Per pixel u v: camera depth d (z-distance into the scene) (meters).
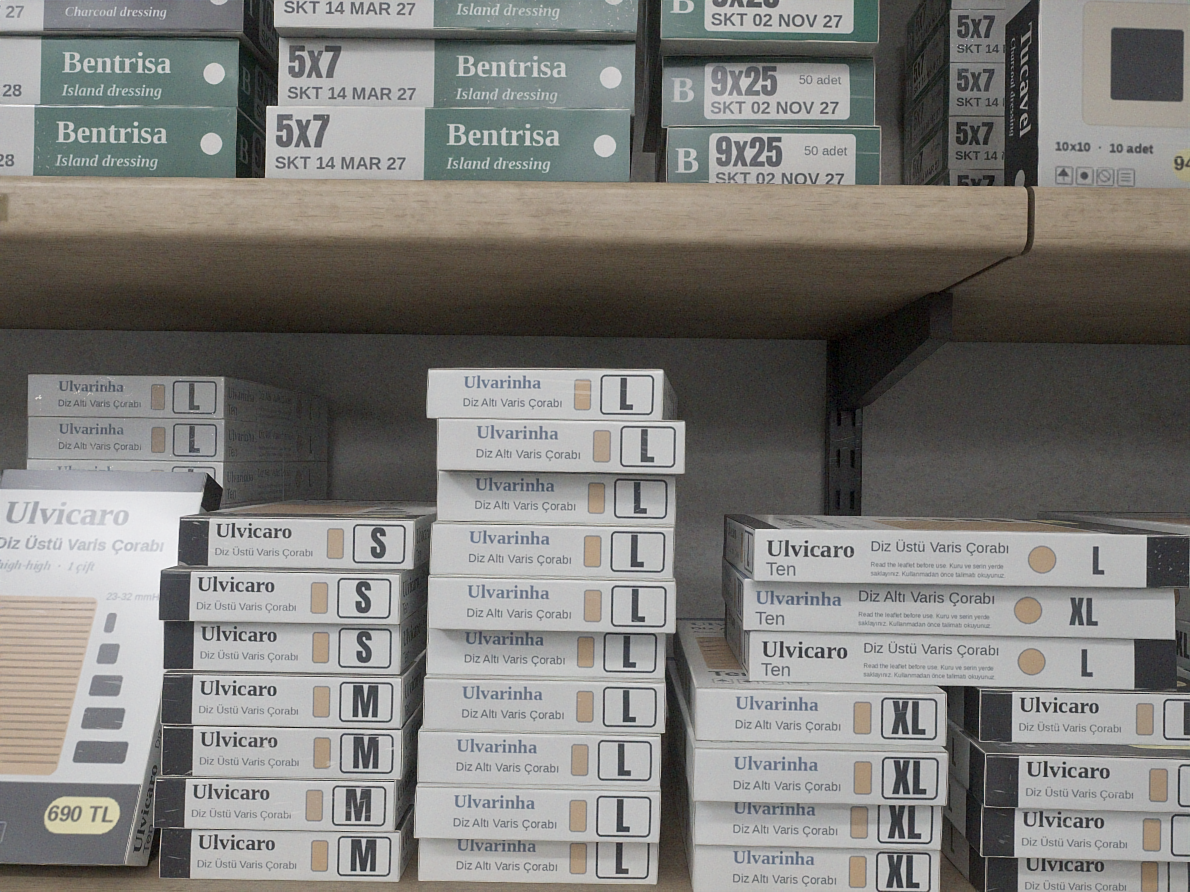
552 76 0.446
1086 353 0.759
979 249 0.424
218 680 0.449
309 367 0.769
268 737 0.449
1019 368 0.760
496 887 0.446
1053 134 0.440
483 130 0.436
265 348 0.769
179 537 0.460
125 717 0.468
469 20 0.438
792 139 0.453
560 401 0.452
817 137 0.452
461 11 0.438
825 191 0.422
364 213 0.425
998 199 0.421
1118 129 0.441
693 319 0.649
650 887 0.449
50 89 0.449
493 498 0.453
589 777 0.445
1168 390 0.757
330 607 0.448
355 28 0.438
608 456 0.437
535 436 0.438
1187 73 0.442
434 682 0.448
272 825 0.448
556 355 0.766
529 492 0.453
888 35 0.764
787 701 0.435
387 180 0.428
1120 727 0.440
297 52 0.447
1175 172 0.442
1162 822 0.428
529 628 0.437
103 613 0.490
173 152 0.440
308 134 0.438
